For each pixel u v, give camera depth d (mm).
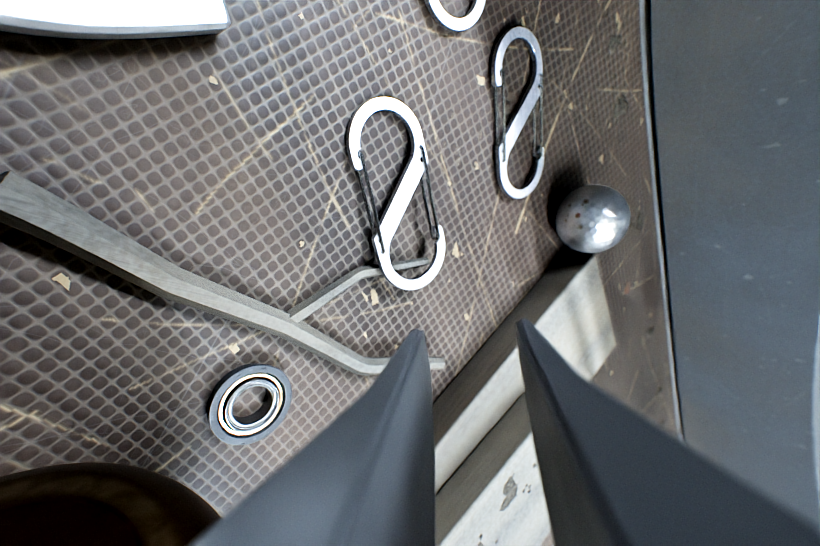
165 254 156
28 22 117
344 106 185
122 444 161
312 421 211
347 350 203
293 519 51
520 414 265
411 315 236
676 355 486
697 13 289
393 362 87
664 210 385
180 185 154
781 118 295
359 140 188
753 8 275
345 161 191
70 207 127
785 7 270
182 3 133
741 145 315
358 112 186
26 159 129
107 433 157
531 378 79
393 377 81
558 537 76
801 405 426
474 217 248
